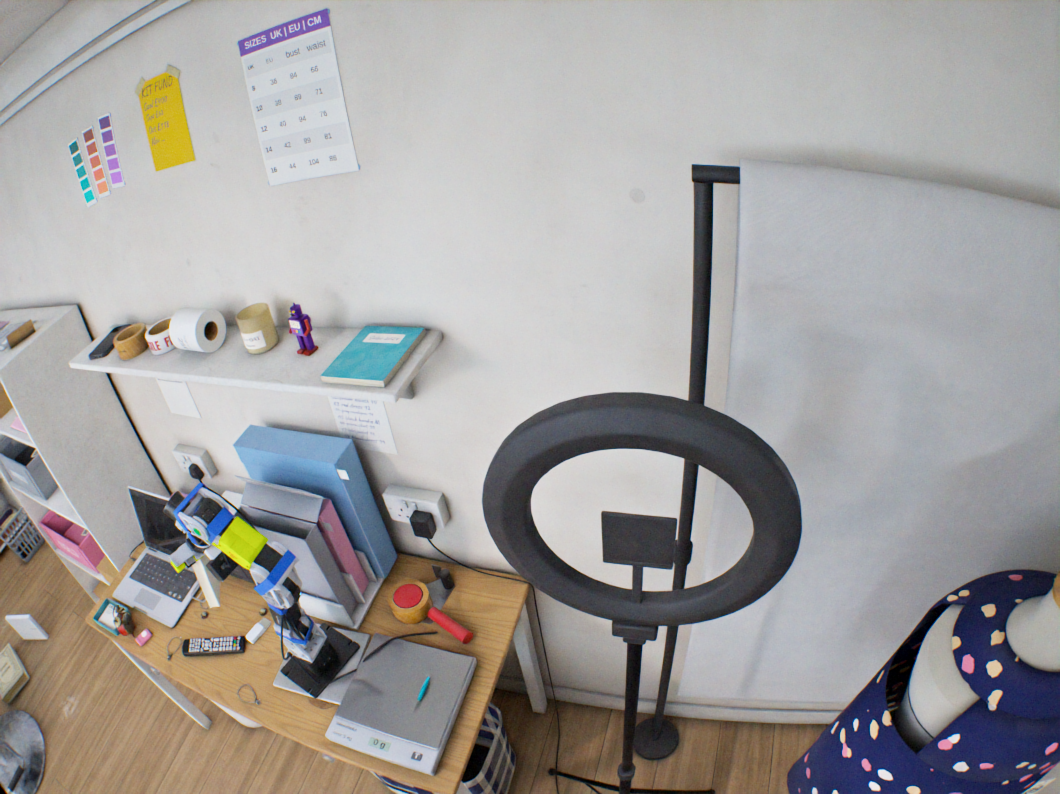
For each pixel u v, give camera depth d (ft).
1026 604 1.657
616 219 2.922
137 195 3.586
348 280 3.562
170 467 5.653
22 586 7.429
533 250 3.142
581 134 2.706
